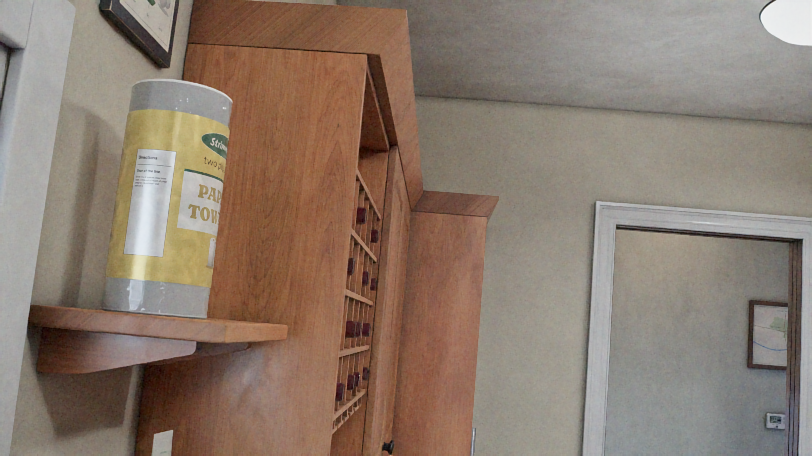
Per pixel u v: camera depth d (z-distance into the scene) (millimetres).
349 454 1747
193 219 878
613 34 2834
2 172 740
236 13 1270
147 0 1051
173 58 1214
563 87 3481
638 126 3727
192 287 875
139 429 1178
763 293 4777
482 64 3277
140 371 1178
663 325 4777
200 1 1276
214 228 913
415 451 2741
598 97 3577
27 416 850
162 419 1178
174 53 1216
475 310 2804
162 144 869
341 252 1204
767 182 3659
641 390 4726
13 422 786
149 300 846
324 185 1220
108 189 1017
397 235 2159
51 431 908
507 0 2628
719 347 4742
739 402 4688
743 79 3168
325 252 1205
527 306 3626
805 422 3479
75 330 865
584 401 3549
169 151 870
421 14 2810
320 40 1256
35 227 803
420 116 3783
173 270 859
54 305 895
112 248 872
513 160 3730
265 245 1211
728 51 2889
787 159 3671
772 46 2802
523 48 3054
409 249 2848
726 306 4776
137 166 870
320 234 1209
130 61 1053
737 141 3695
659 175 3688
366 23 1257
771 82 3170
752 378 4705
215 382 1183
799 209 3634
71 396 954
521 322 3616
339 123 1234
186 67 1260
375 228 1721
